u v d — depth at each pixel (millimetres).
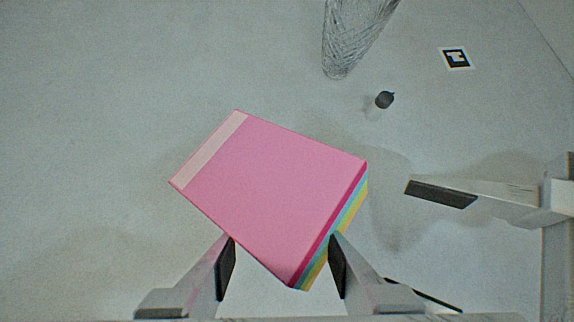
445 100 559
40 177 421
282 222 124
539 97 587
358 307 89
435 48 618
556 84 608
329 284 398
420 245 434
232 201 141
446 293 408
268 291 387
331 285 398
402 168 486
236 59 551
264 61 556
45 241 386
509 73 608
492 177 496
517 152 524
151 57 533
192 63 536
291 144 151
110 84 500
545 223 111
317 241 116
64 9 561
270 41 579
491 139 531
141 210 415
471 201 118
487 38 649
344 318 62
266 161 149
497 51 634
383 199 459
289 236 118
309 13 625
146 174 438
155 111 486
